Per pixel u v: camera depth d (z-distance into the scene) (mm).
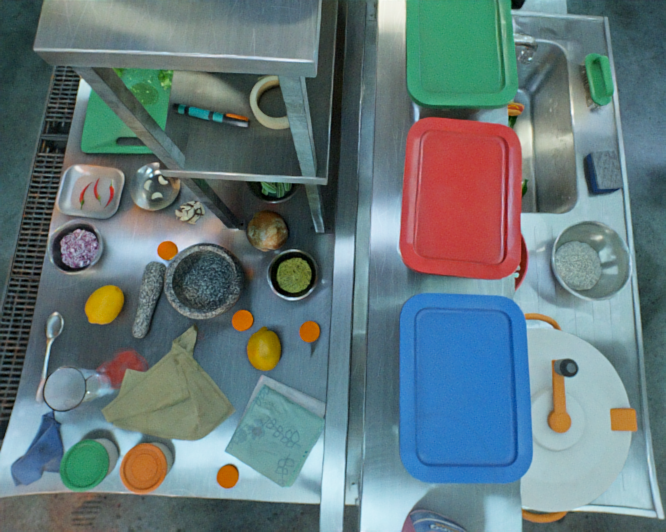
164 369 1111
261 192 1216
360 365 1126
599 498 1067
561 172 1351
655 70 2324
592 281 1180
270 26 476
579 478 834
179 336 1129
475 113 623
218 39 470
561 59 1377
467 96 560
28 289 1981
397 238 631
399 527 545
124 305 1146
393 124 672
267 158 803
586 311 1172
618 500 1067
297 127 618
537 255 1203
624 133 2233
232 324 1142
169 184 1220
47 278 1156
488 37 587
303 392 1108
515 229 521
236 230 1199
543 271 1194
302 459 1062
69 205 1201
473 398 482
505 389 485
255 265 1179
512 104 1512
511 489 558
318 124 821
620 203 1245
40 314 1134
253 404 1083
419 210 529
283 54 468
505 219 527
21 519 1776
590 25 1379
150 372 1106
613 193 1251
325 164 803
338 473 776
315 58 472
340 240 873
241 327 1126
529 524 1810
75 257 1142
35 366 1105
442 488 557
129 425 1078
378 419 574
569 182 1298
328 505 764
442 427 474
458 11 595
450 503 553
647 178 2180
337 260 864
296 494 1054
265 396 1090
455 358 491
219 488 1052
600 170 1228
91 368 1108
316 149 809
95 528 1768
